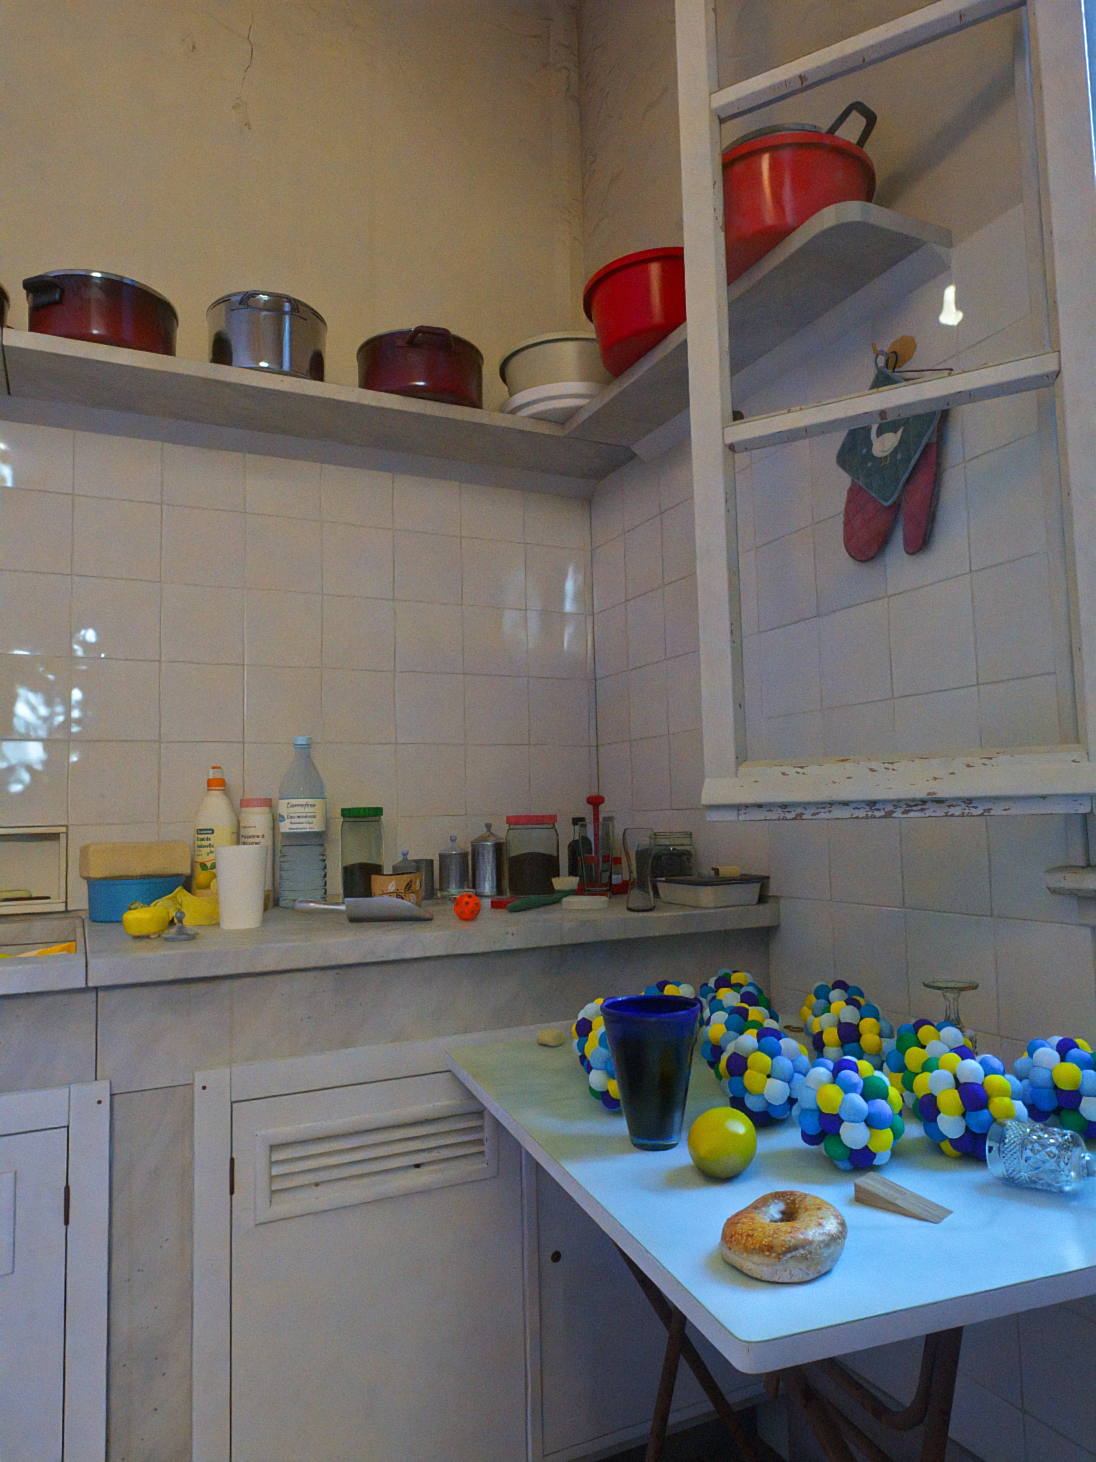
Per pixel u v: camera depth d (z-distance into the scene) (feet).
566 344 6.306
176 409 5.952
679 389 5.852
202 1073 4.136
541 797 7.145
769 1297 2.151
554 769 7.211
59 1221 3.859
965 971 4.311
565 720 7.287
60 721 5.807
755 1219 2.317
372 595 6.717
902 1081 3.382
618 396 5.928
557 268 7.624
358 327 6.866
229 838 5.813
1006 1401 4.092
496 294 7.370
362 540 6.720
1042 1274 2.226
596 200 7.560
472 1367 4.533
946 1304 2.127
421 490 6.943
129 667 6.000
